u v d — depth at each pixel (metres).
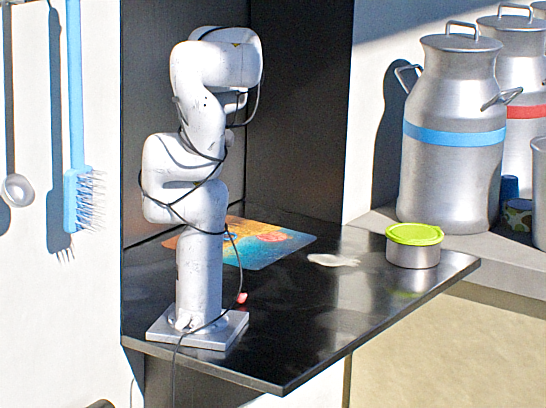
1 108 2.259
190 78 2.434
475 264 3.161
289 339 2.689
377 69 3.391
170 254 3.138
